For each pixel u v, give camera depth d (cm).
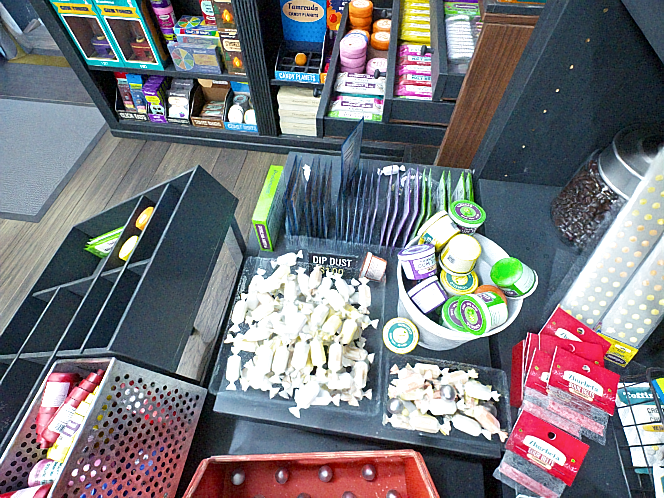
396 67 78.6
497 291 42.0
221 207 54.6
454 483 48.1
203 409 53.3
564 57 48.5
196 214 50.3
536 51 49.8
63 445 37.1
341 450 50.3
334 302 45.1
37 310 65.6
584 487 42.0
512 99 56.3
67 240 71.8
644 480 42.4
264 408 46.9
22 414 41.7
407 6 93.0
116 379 50.9
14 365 51.7
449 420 42.3
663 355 50.4
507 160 64.6
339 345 43.3
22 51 206.2
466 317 38.8
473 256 40.7
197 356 112.4
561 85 51.7
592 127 56.6
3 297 123.8
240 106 157.8
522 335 52.1
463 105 64.3
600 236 55.6
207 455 50.0
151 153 163.1
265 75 131.8
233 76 136.1
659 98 51.2
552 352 45.8
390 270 58.2
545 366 44.8
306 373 43.3
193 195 50.4
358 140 61.9
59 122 174.6
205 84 160.8
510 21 51.9
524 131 59.0
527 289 40.6
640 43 45.7
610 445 44.4
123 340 38.7
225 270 129.3
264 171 156.6
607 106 53.4
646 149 48.9
